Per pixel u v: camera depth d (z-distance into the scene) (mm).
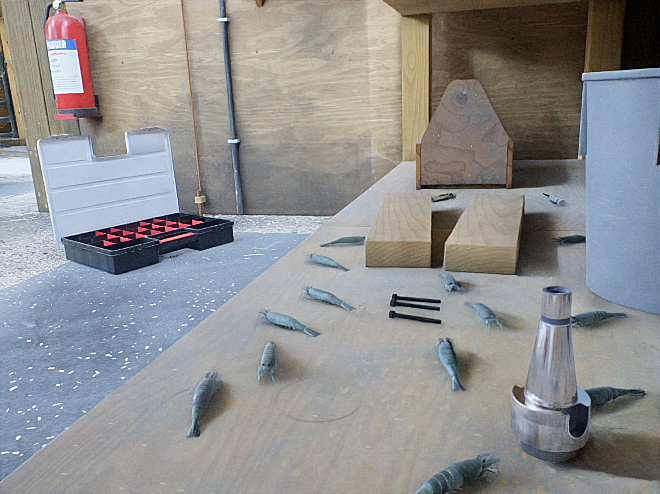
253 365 509
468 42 1953
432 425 406
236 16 2147
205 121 2294
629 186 566
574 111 1921
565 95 1915
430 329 569
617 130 565
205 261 1716
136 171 1985
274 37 2129
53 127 2494
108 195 1915
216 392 465
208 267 1653
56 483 362
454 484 331
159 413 438
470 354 512
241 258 1731
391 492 340
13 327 1266
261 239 1951
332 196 2228
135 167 1981
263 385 473
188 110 2301
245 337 570
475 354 511
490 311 571
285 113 2195
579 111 1917
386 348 531
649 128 537
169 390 472
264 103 2207
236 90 2224
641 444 374
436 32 1973
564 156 1966
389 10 1995
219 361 520
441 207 1155
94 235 1864
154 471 369
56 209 1788
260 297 682
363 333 566
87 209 1866
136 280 1562
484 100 1283
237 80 2212
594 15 1680
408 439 391
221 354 534
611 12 1666
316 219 2228
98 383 994
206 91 2259
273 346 518
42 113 2490
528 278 706
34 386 993
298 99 2167
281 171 2262
